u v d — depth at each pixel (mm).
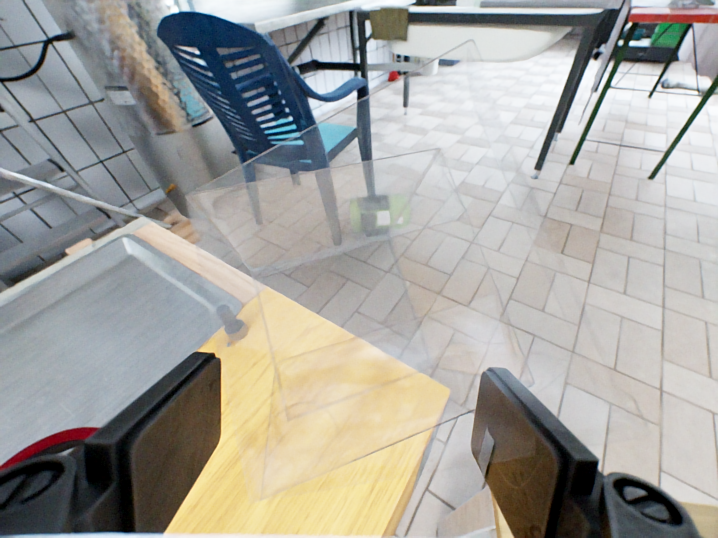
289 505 328
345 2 1710
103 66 1182
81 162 1544
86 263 630
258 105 1022
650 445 839
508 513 76
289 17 1455
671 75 2946
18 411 450
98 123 1543
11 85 1272
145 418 61
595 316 1132
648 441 845
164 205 1833
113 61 1169
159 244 653
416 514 765
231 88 990
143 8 1119
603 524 52
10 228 1422
